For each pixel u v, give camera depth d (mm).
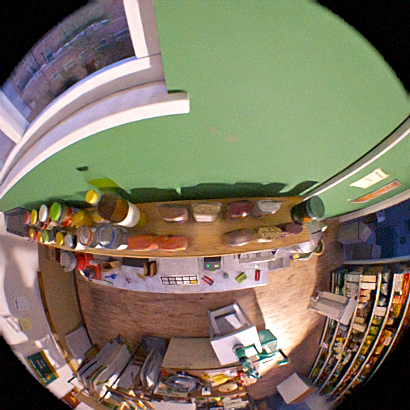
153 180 397
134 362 913
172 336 1554
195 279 996
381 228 1724
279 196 609
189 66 104
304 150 260
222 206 583
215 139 248
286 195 597
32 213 361
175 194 525
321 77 77
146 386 558
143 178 378
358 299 878
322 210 431
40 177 221
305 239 548
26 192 253
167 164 323
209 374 781
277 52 69
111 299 1689
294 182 449
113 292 1729
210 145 266
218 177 410
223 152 291
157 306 1718
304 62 67
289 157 297
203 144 262
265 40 57
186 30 53
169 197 552
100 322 1521
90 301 1626
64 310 1099
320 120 159
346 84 60
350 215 1767
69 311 1207
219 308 1733
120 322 1577
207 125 211
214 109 177
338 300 1067
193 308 1729
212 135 237
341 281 1453
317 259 1906
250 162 331
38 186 259
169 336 1570
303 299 1716
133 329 1562
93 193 263
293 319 1616
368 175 302
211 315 1575
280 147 263
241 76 117
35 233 398
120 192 454
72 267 701
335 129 165
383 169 214
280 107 159
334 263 1864
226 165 345
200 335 1594
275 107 161
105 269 889
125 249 527
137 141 229
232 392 592
